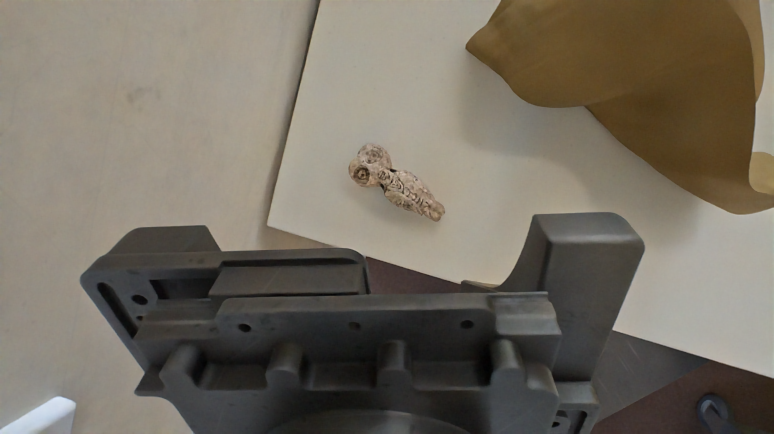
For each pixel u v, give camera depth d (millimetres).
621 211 278
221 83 210
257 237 322
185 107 187
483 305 65
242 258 78
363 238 298
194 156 205
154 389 72
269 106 275
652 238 277
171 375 69
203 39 185
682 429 1129
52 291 143
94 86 136
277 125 298
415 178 270
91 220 151
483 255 290
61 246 141
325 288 72
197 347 73
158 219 191
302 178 299
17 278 128
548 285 85
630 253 79
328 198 298
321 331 69
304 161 297
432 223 292
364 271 79
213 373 74
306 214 301
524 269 95
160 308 79
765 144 264
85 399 176
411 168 289
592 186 278
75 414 173
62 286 147
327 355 73
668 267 278
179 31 168
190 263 78
